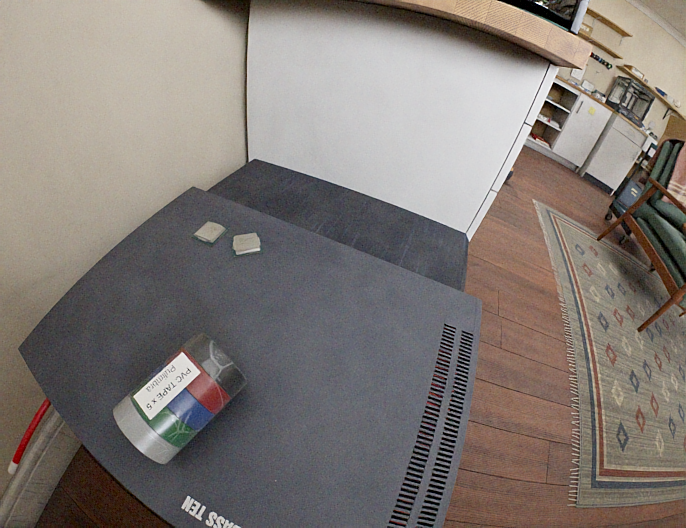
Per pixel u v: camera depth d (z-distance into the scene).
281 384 0.220
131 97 0.308
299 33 0.389
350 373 0.239
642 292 1.132
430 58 0.358
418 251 0.395
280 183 0.455
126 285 0.247
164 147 0.428
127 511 0.286
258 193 0.426
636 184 2.276
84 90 0.223
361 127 0.486
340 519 0.149
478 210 0.518
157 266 0.275
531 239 1.205
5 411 0.172
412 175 0.517
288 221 0.390
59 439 0.278
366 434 0.202
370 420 0.211
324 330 0.266
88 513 0.240
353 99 0.452
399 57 0.374
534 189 1.691
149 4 0.232
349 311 0.286
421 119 0.436
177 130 0.439
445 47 0.337
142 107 0.338
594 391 0.657
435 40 0.335
